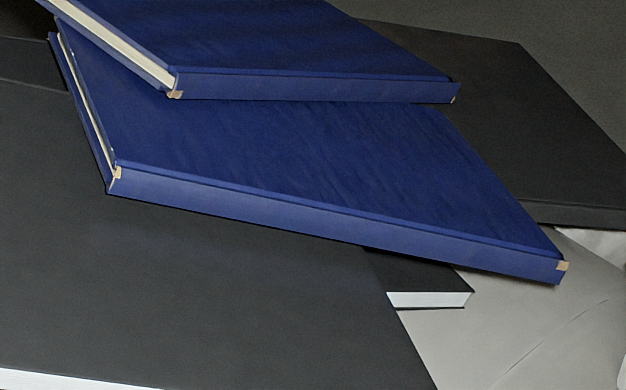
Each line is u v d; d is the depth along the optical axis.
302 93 0.590
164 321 0.445
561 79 1.487
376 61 0.651
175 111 0.538
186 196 0.490
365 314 0.496
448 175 0.587
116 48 0.559
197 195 0.491
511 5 1.568
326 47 0.641
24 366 0.400
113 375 0.413
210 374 0.431
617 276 0.688
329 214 0.511
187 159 0.504
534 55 1.512
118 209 0.488
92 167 0.505
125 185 0.481
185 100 0.551
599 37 1.533
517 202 0.590
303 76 0.593
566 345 0.609
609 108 1.457
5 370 0.399
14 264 0.438
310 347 0.465
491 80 0.736
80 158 0.507
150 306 0.448
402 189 0.555
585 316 0.630
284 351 0.457
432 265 0.599
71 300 0.435
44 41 0.609
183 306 0.456
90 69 0.543
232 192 0.495
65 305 0.431
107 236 0.472
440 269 0.600
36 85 0.538
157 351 0.430
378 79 0.624
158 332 0.439
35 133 0.509
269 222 0.506
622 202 0.663
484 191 0.587
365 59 0.647
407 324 0.593
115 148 0.489
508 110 0.710
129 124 0.512
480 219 0.558
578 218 0.648
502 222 0.564
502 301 0.614
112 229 0.477
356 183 0.543
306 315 0.480
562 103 0.741
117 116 0.514
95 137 0.512
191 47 0.567
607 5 1.569
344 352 0.471
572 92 1.473
